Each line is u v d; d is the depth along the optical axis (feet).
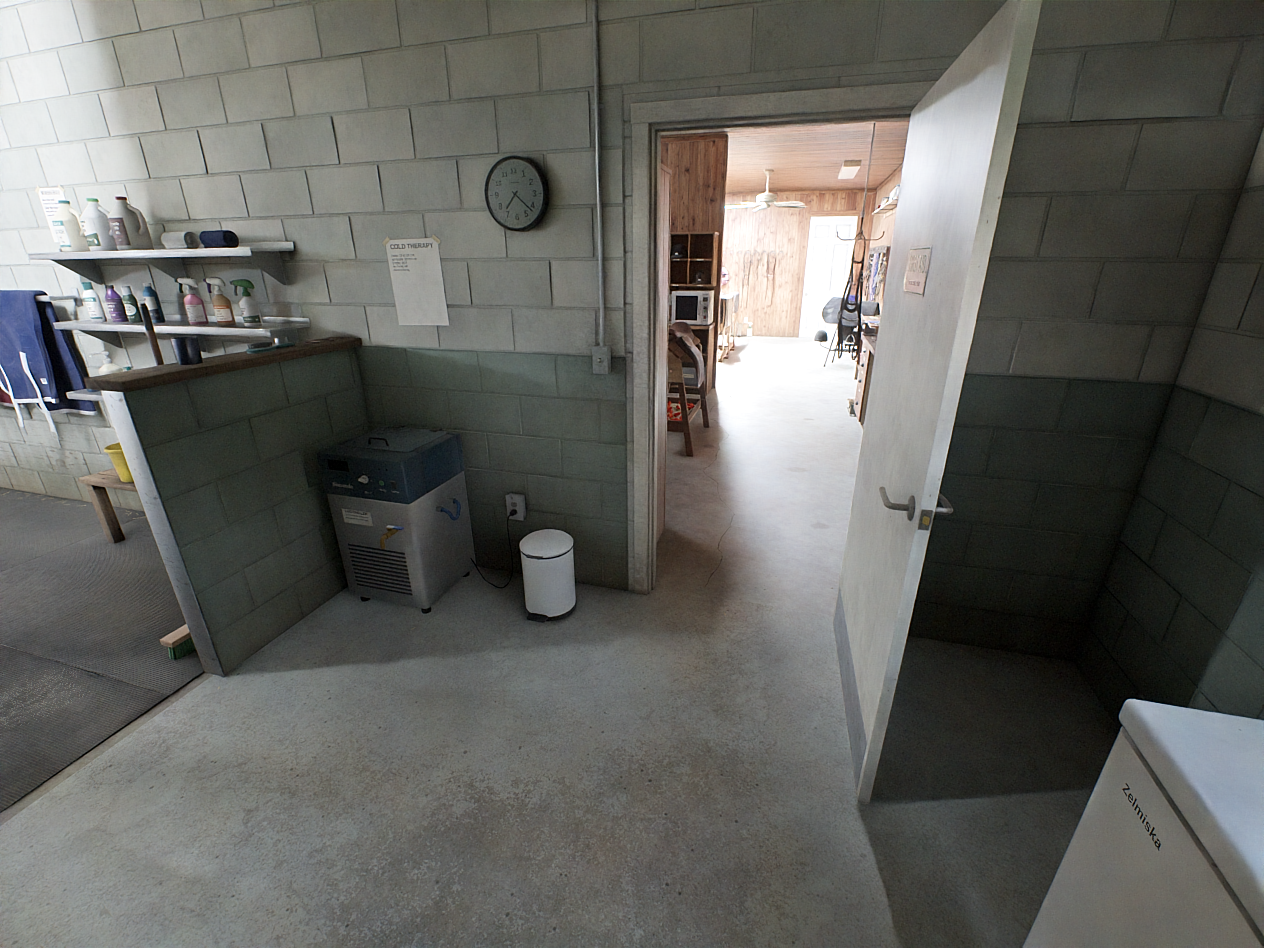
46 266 10.265
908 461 4.746
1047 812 5.414
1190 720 3.014
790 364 29.184
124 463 9.841
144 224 8.746
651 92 6.463
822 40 5.821
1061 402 6.413
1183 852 2.637
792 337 39.533
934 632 7.877
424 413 9.003
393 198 7.818
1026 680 7.147
